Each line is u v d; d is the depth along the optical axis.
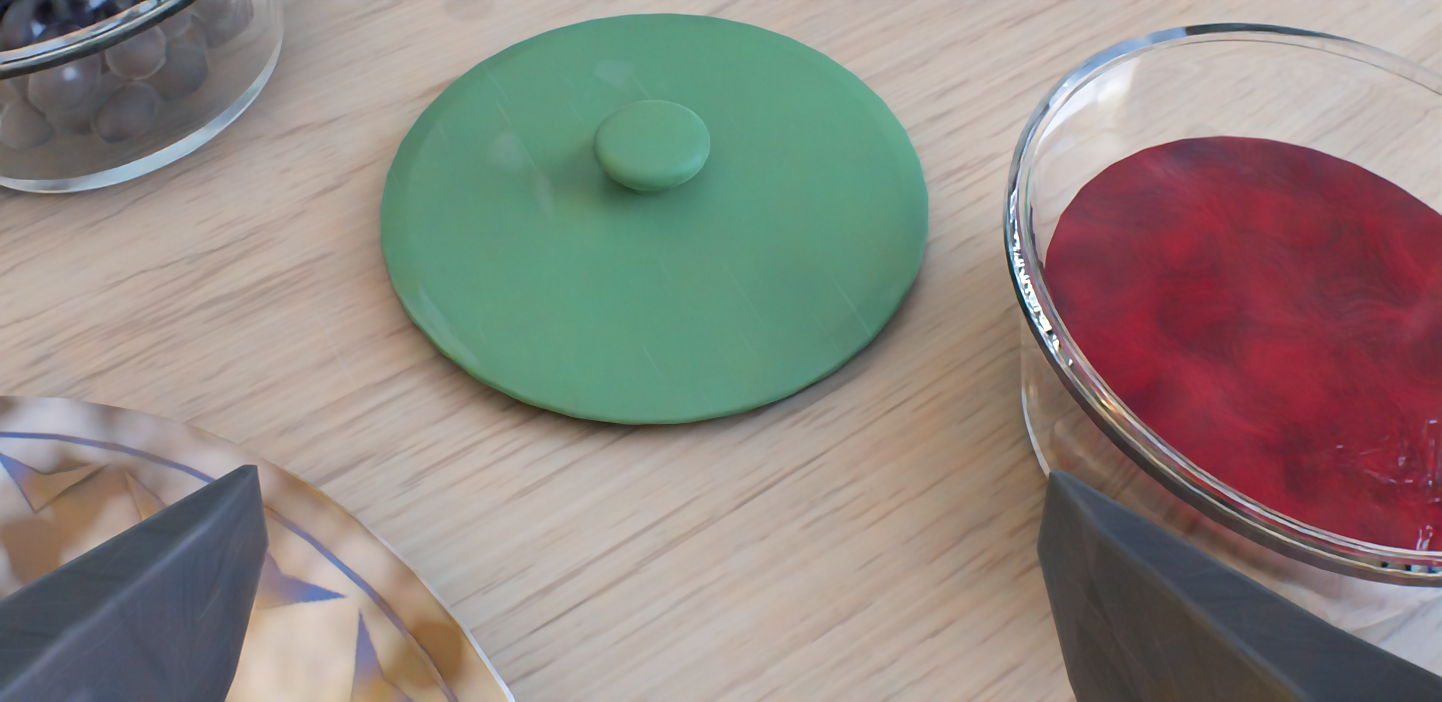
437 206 0.224
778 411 0.200
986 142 0.244
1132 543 0.104
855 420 0.199
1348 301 0.179
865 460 0.193
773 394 0.195
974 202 0.233
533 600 0.177
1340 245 0.187
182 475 0.171
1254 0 0.278
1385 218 0.192
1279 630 0.086
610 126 0.221
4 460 0.172
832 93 0.244
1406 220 0.191
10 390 0.203
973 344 0.209
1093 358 0.173
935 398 0.201
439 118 0.241
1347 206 0.194
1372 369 0.170
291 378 0.206
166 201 0.236
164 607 0.098
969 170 0.239
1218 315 0.178
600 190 0.224
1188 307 0.179
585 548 0.183
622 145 0.218
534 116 0.240
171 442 0.174
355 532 0.163
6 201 0.236
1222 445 0.162
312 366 0.207
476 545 0.183
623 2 0.278
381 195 0.236
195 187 0.239
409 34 0.272
